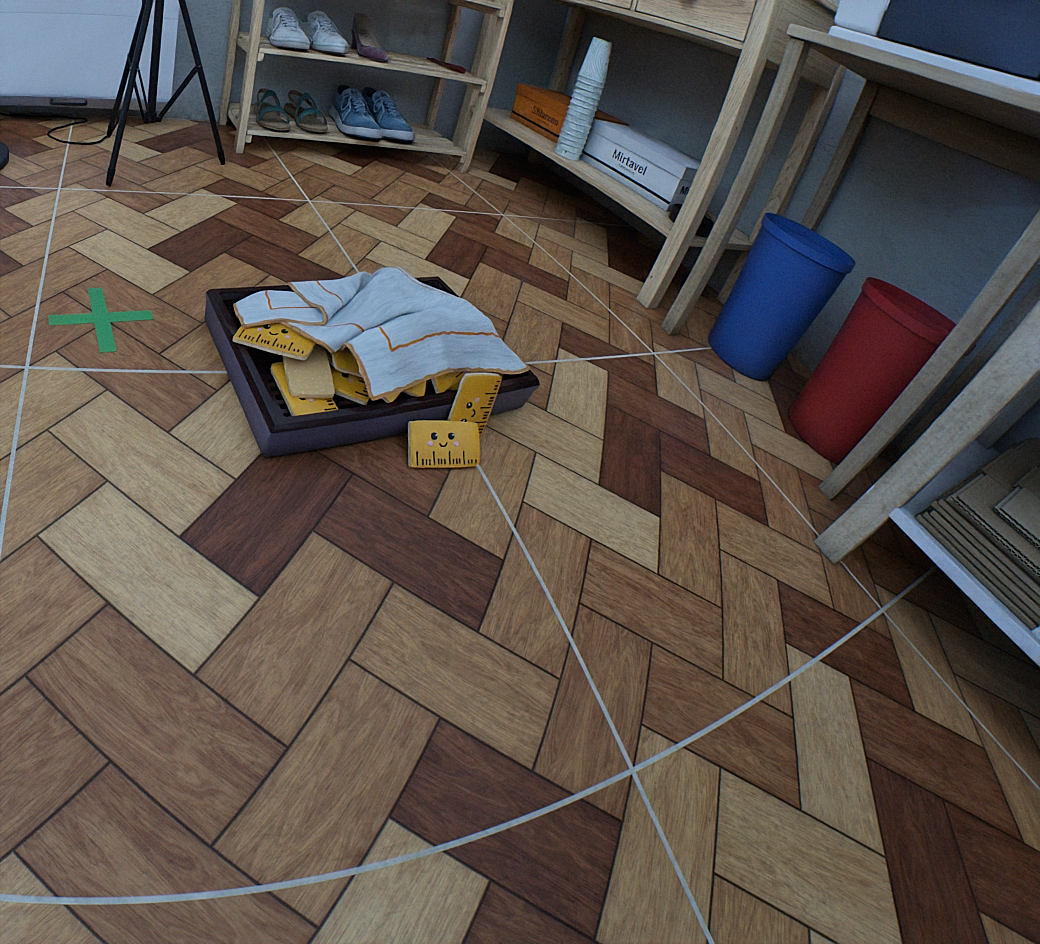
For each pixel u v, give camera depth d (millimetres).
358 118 1505
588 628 400
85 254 1002
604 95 1433
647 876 193
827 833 162
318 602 463
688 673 329
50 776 322
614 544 482
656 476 562
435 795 294
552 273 1050
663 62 1180
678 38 1113
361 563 499
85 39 1504
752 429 614
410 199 1336
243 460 620
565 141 1241
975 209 404
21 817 291
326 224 1172
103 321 836
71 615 448
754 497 499
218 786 319
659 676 336
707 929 147
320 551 514
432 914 214
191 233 1095
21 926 221
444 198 1365
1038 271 305
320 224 1170
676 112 1152
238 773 328
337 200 1289
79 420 663
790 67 567
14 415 661
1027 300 310
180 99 1736
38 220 1104
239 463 616
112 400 696
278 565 501
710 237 764
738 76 690
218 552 514
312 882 249
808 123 725
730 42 700
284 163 1479
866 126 604
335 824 286
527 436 646
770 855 169
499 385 614
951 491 270
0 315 832
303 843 275
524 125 1507
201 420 674
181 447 635
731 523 472
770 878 156
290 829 286
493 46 1369
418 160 1620
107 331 816
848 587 343
